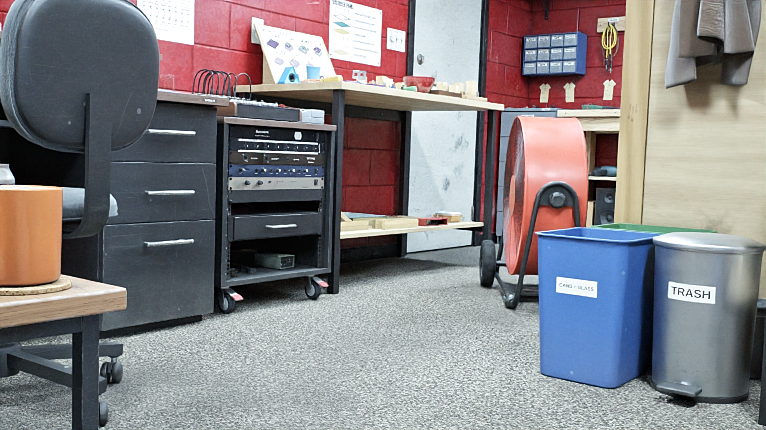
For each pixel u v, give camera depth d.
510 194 3.328
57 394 1.831
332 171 3.129
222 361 2.168
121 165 2.336
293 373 2.073
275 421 1.696
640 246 2.040
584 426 1.731
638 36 2.540
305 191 3.041
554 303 2.092
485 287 3.588
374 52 4.336
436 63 4.805
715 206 2.422
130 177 2.362
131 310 2.399
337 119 3.219
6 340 0.757
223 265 2.727
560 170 2.962
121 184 2.340
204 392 1.884
